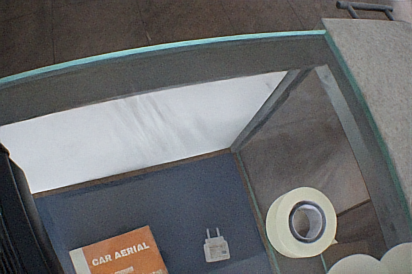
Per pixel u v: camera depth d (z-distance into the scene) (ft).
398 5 7.061
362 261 0.254
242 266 1.886
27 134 1.089
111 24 4.714
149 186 1.967
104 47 4.524
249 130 1.839
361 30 1.188
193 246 1.878
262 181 4.222
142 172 1.998
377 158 0.978
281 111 4.713
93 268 1.572
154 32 4.806
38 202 1.771
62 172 1.600
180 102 1.285
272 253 1.954
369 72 1.093
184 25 4.979
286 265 1.869
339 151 4.673
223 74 0.968
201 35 4.964
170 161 2.042
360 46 1.141
